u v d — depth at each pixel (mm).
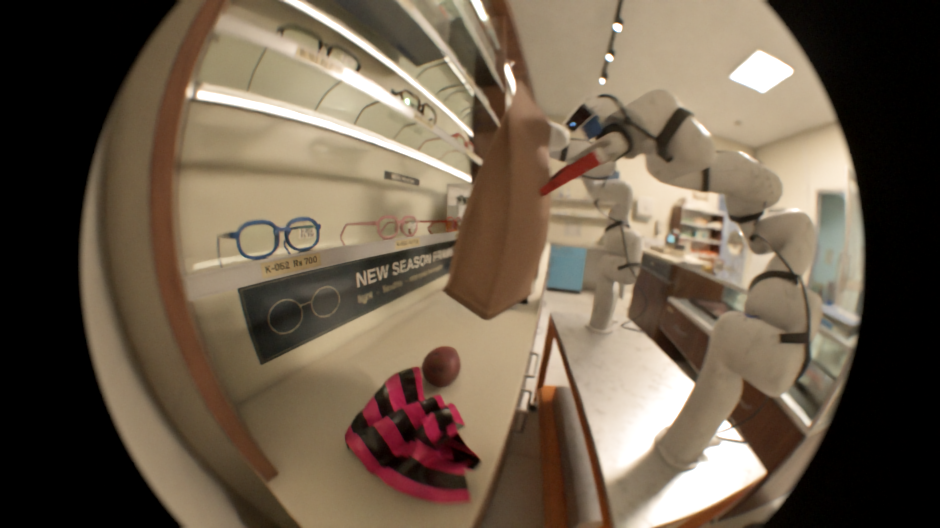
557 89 2354
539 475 686
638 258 639
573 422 692
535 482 653
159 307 109
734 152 190
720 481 117
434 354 352
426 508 144
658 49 1083
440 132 446
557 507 413
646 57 1265
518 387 355
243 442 106
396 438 223
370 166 477
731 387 167
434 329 565
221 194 188
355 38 311
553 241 3508
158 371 88
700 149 181
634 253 631
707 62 883
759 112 954
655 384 439
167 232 67
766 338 125
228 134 173
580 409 436
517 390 347
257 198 246
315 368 349
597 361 589
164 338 110
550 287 3338
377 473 159
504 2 708
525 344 501
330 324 413
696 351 753
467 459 185
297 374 318
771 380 96
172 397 98
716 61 796
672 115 193
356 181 446
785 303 122
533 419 1035
